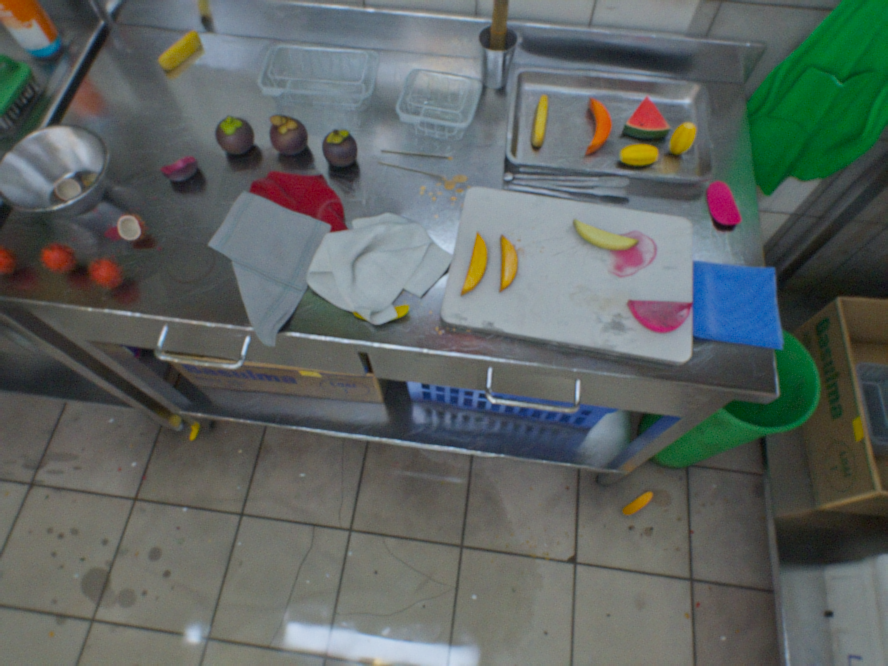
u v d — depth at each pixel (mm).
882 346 1548
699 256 897
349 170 968
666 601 1474
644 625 1451
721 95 1041
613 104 1028
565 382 888
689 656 1422
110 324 929
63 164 947
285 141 938
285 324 847
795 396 1231
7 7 979
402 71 1065
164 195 946
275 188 925
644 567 1507
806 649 1252
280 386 1426
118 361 1179
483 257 861
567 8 985
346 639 1437
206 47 1091
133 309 857
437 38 1051
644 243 888
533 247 885
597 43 1017
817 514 1371
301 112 1022
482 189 931
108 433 1657
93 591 1482
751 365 821
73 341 1084
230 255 888
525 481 1600
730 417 1140
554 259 876
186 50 1072
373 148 988
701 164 963
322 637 1439
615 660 1418
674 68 1041
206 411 1476
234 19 1073
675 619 1456
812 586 1305
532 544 1531
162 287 873
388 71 1065
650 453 1237
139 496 1583
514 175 940
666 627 1449
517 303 844
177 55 1062
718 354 828
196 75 1060
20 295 867
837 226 1294
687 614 1460
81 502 1576
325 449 1638
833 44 950
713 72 1037
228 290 871
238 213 913
